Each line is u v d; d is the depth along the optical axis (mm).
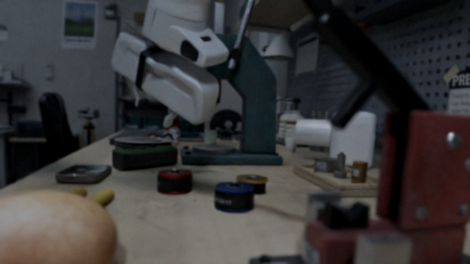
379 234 165
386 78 184
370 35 896
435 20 659
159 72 500
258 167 675
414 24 723
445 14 632
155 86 512
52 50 3207
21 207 180
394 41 795
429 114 185
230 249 271
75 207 196
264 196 445
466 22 583
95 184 466
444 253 203
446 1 619
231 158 678
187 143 1072
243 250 270
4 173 2637
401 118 196
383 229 195
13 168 2639
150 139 834
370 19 796
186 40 432
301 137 804
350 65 185
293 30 1530
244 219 347
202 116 494
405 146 210
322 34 177
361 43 177
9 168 3248
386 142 208
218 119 1797
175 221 331
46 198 195
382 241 156
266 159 698
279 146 1121
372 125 711
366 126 713
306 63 1322
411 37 735
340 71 1056
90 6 3240
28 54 3153
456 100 610
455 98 612
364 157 722
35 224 171
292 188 501
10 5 3061
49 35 3180
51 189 423
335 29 173
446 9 629
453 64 616
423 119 184
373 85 184
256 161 693
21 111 2984
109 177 516
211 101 496
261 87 713
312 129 792
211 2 3535
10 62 3122
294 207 400
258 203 410
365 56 179
